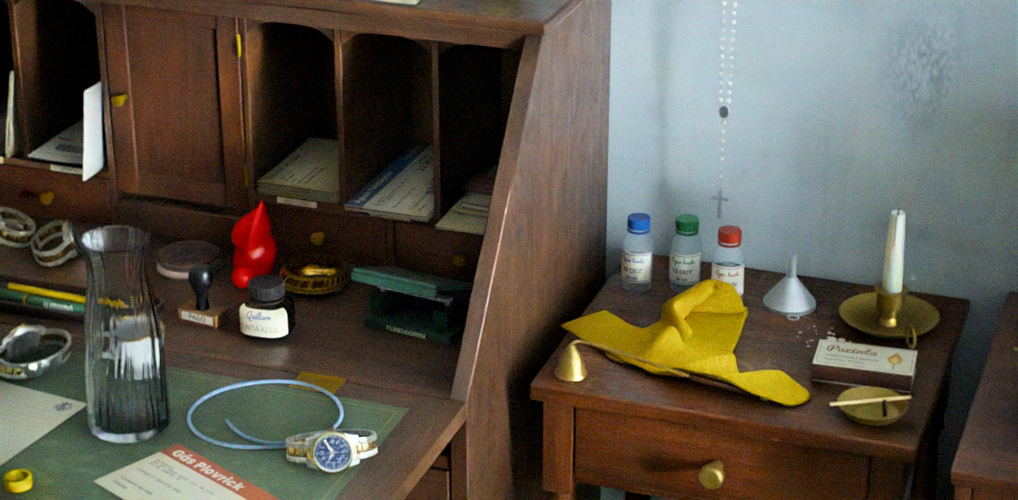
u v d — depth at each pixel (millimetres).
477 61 2382
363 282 2203
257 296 2213
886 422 2094
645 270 2383
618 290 2403
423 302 2277
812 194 2412
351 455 1969
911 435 2091
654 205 2487
